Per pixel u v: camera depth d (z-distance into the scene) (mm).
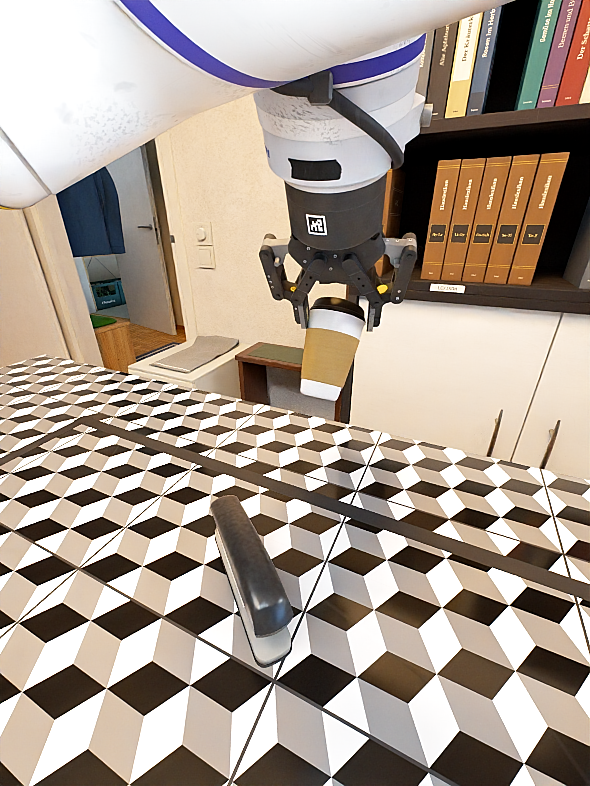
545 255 877
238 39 66
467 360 713
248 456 588
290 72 79
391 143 189
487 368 703
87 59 77
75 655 318
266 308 1316
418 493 507
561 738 266
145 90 91
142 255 3427
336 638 331
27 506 485
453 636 332
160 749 261
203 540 433
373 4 54
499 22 526
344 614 351
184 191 1259
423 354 747
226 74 79
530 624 342
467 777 248
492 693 292
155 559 408
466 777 248
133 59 79
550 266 882
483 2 54
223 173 1169
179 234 1332
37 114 78
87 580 385
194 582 382
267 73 79
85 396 791
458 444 798
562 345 631
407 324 735
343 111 170
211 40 68
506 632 335
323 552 417
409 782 246
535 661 313
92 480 533
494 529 447
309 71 81
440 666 310
